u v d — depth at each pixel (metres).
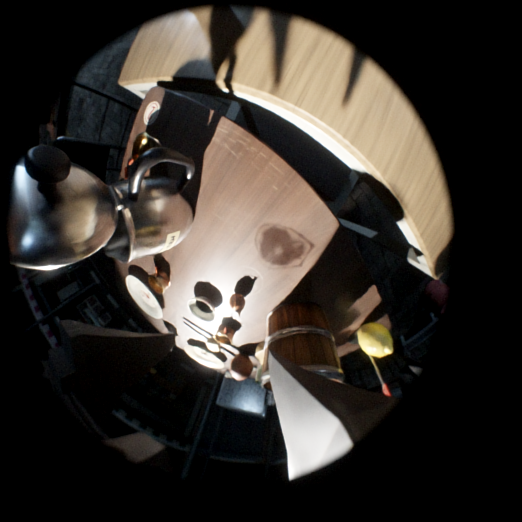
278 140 0.467
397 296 0.668
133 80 0.115
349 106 0.073
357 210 0.629
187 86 0.131
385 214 0.545
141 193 0.105
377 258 0.668
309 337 0.130
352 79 0.054
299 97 0.090
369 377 0.939
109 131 0.920
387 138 0.067
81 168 0.050
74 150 0.246
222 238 0.190
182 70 0.101
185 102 0.122
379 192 0.115
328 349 0.110
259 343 0.270
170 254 0.238
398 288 0.645
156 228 0.121
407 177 0.071
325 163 0.439
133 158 0.150
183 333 0.378
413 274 0.539
